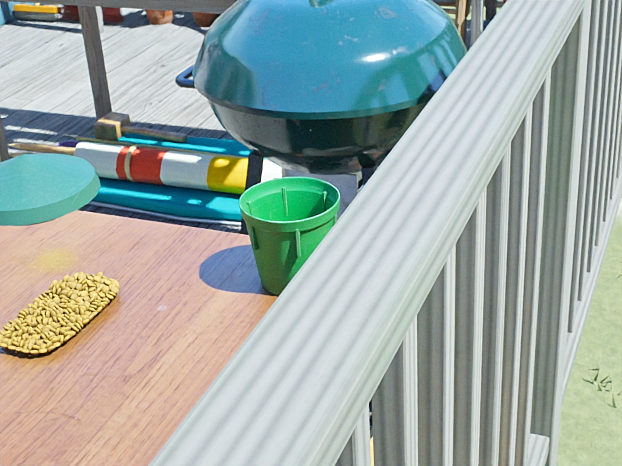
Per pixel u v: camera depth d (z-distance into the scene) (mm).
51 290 936
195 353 855
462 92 1029
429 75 1637
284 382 622
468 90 1033
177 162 2941
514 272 1340
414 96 1618
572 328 2075
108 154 3021
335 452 604
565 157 1546
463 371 1138
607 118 2229
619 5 2109
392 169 879
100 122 3326
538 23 1213
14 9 4819
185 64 4124
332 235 782
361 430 743
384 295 702
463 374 1140
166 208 2913
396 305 693
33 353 856
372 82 1594
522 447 1631
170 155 2962
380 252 754
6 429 780
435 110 991
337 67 1587
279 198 953
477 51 1137
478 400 1174
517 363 1420
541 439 1800
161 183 2985
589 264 2272
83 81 4026
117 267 990
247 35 1659
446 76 1663
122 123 3349
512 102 1000
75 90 3935
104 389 818
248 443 574
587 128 1864
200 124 3563
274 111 1609
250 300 923
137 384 821
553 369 1734
